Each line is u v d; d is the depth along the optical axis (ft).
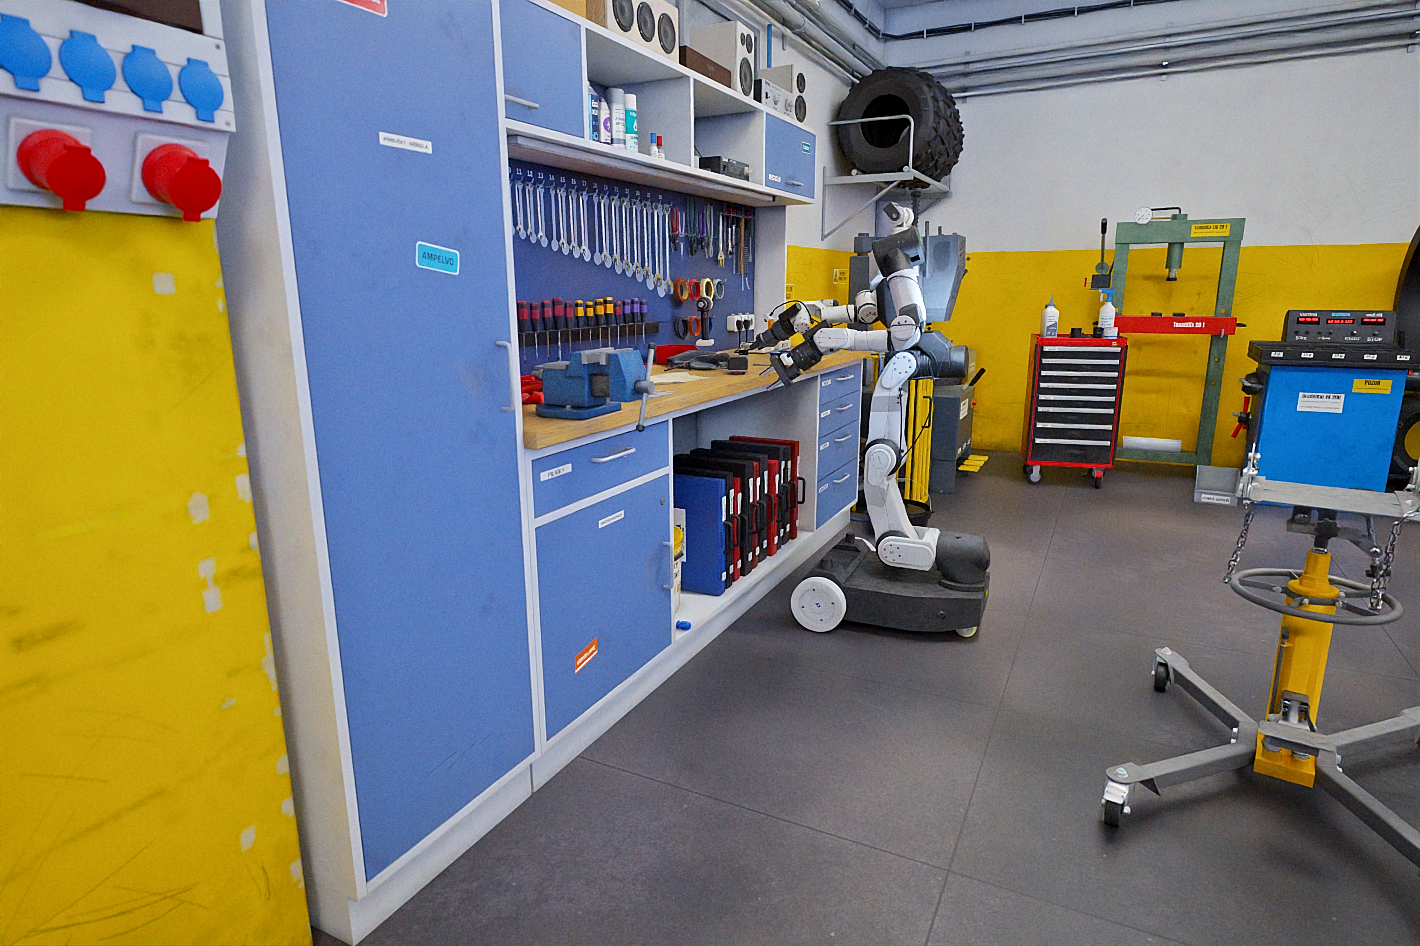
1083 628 9.879
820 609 9.797
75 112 3.292
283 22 4.034
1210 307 17.759
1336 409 14.528
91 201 3.510
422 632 5.280
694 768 7.067
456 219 5.188
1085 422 16.316
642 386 6.409
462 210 5.226
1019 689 8.406
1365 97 15.894
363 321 4.633
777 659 9.112
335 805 4.923
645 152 9.766
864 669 8.863
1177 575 11.644
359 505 4.735
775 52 14.104
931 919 5.373
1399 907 5.452
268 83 3.997
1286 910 5.432
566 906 5.505
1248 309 17.454
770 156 11.524
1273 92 16.520
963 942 5.184
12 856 3.588
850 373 13.077
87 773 3.827
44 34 3.129
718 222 12.577
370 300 4.661
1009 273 19.465
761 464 10.570
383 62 4.580
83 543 3.716
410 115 4.784
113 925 4.000
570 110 7.446
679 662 8.896
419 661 5.282
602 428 6.697
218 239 4.346
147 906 4.140
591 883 5.715
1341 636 9.613
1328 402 14.560
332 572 4.614
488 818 6.245
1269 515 14.601
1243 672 8.742
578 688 6.968
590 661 7.094
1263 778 6.876
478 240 5.380
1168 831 6.220
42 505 3.558
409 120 4.781
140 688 4.003
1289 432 14.917
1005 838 6.152
